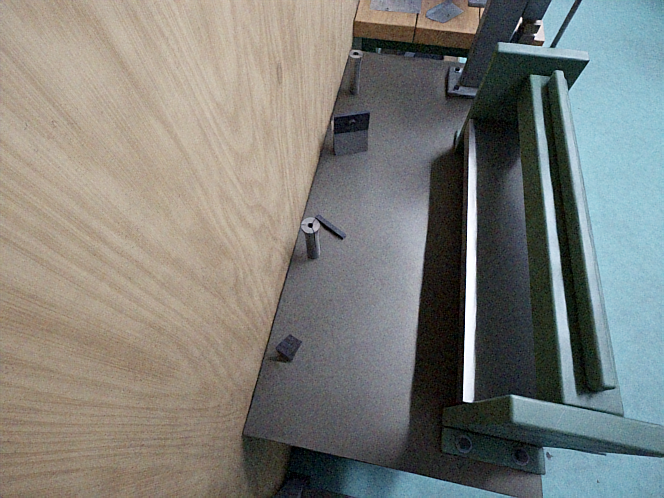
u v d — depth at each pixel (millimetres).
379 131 813
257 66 356
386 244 675
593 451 402
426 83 891
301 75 525
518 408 322
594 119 1934
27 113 139
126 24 180
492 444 506
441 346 584
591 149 1832
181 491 346
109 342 207
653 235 1588
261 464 719
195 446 361
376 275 645
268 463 797
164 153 229
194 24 238
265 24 358
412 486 1154
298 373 566
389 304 619
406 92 875
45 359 166
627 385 1293
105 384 210
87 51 160
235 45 301
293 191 600
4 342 145
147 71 201
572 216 434
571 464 1179
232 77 306
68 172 161
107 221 190
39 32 138
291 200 597
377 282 638
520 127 588
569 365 368
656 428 313
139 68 194
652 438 310
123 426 234
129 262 213
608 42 2253
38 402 166
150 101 207
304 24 495
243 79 329
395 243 676
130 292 218
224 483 485
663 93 2025
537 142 516
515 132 673
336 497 995
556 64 570
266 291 536
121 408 229
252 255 442
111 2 169
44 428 172
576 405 350
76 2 151
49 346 166
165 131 226
